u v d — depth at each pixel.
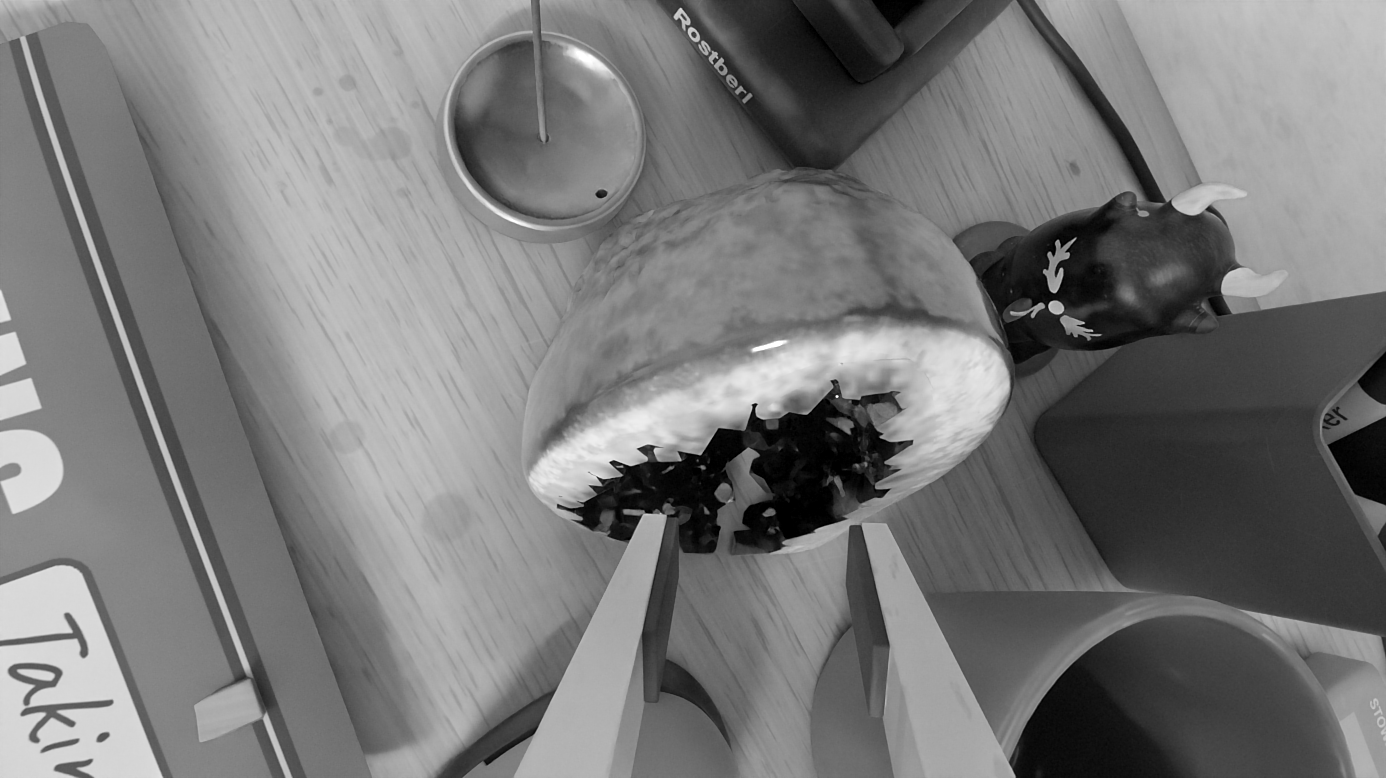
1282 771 0.207
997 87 0.302
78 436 0.180
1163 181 0.324
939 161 0.292
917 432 0.176
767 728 0.255
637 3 0.261
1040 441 0.289
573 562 0.241
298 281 0.224
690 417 0.167
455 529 0.231
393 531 0.226
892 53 0.241
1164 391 0.257
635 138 0.245
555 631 0.238
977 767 0.086
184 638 0.186
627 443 0.177
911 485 0.207
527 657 0.235
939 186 0.291
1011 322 0.270
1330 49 0.279
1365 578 0.215
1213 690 0.216
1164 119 0.327
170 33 0.219
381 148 0.233
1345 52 0.275
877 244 0.158
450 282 0.236
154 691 0.183
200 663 0.187
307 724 0.198
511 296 0.242
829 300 0.151
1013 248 0.266
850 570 0.134
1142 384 0.270
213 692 0.188
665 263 0.171
